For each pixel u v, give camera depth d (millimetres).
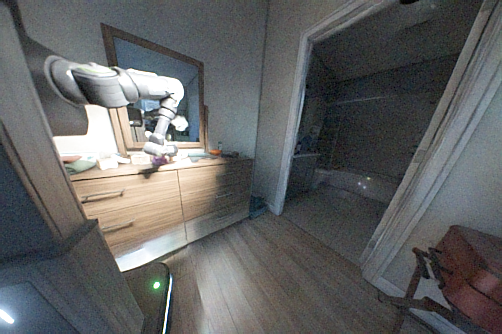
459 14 1115
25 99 171
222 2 978
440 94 1763
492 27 408
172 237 830
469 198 487
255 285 783
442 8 1091
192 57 974
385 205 1945
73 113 282
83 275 234
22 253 184
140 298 512
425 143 635
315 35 932
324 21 844
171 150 642
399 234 677
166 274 621
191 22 897
